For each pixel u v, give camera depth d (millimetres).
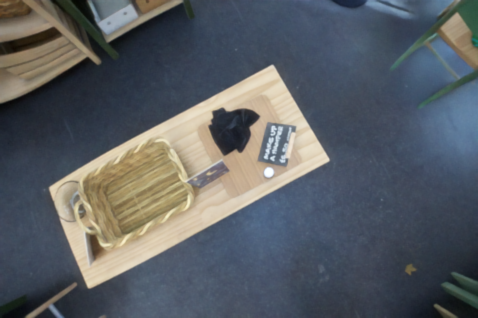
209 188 904
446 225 1588
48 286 1659
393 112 1721
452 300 1523
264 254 1626
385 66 1774
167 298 1614
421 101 1723
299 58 1813
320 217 1643
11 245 1715
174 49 1873
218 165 762
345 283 1574
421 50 1781
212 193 900
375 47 1800
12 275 1683
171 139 938
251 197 891
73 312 1624
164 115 1799
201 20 1899
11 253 1707
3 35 1393
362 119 1725
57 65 1730
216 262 1633
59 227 1717
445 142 1671
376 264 1580
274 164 901
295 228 1640
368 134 1708
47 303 1414
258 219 1660
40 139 1826
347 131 1718
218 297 1601
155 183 907
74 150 1796
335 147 1706
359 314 1538
